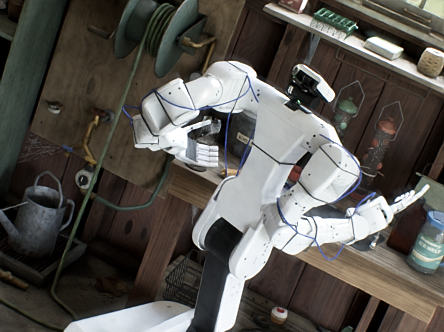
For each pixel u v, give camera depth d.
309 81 3.667
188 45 4.453
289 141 3.669
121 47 4.487
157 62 4.378
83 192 4.823
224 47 4.642
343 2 4.397
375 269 4.045
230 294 3.915
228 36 4.624
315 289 4.908
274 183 3.746
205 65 4.667
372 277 4.083
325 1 4.476
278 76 4.620
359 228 3.812
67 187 5.185
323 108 4.687
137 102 4.834
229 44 4.646
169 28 4.326
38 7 4.606
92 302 4.787
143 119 3.687
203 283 3.943
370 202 3.847
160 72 4.470
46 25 4.757
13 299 4.607
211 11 4.621
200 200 4.231
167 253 4.334
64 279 4.869
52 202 4.932
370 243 4.161
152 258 4.361
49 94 4.964
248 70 3.788
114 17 4.769
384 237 4.257
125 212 5.118
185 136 3.947
